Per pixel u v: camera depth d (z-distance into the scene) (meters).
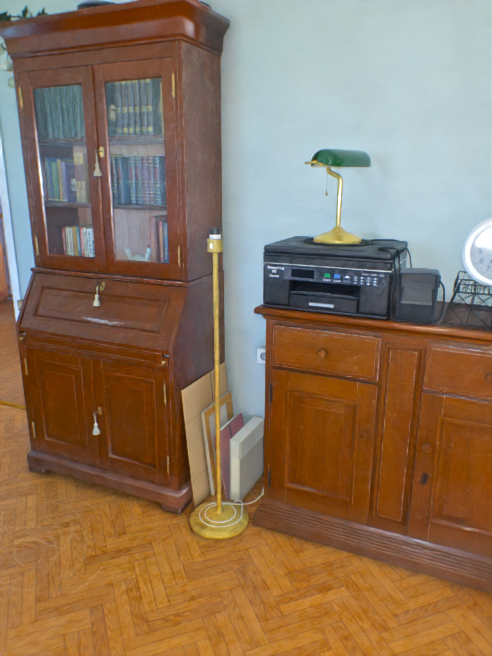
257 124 2.215
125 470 2.393
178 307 2.159
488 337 1.659
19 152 2.784
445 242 2.027
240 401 2.605
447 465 1.841
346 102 2.047
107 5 1.961
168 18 1.906
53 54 2.161
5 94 2.724
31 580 1.930
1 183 2.877
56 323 2.373
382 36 1.937
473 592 1.879
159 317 2.188
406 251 2.025
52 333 2.371
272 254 1.901
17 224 2.920
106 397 2.335
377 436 1.939
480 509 1.829
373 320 1.803
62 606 1.814
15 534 2.177
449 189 1.974
